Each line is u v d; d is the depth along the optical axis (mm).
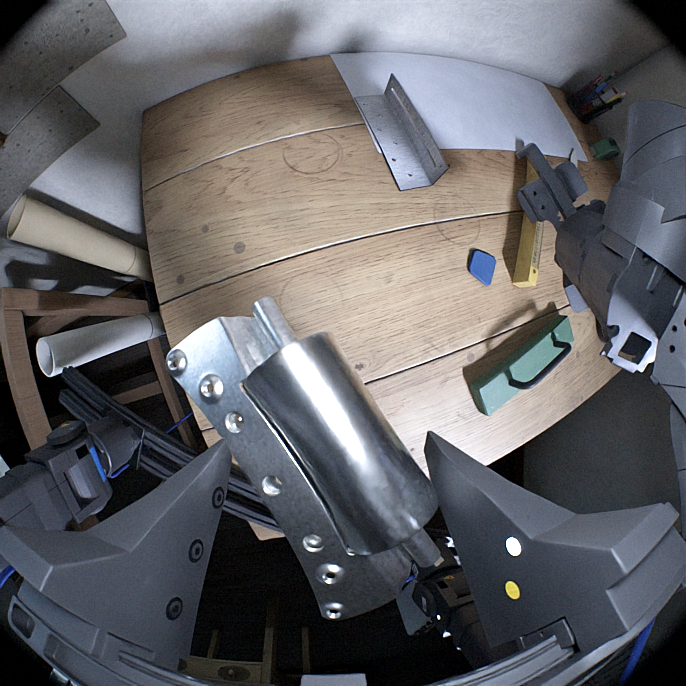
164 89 225
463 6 153
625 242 61
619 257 68
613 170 337
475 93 290
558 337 305
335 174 282
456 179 297
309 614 1278
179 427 920
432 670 1627
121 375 1062
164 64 180
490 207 305
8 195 170
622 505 494
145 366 1075
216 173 267
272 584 1226
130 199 450
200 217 270
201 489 66
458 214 301
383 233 298
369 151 284
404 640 1425
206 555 61
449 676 1760
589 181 326
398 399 308
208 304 279
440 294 305
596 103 254
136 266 542
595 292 88
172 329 276
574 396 345
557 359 267
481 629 122
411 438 314
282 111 268
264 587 1223
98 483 153
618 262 68
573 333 335
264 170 273
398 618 1368
